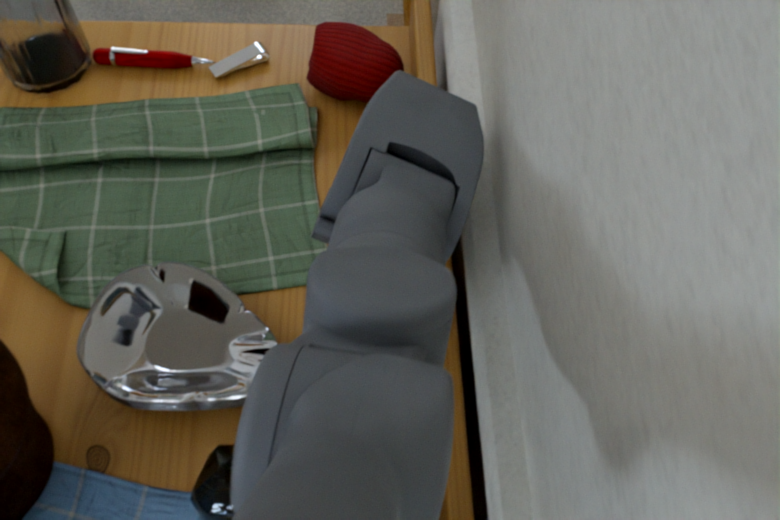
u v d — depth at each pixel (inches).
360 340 11.96
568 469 14.08
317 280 12.36
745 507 7.82
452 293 12.61
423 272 12.86
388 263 12.89
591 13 12.61
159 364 22.75
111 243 25.38
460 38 23.82
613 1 11.58
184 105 28.10
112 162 26.97
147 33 30.09
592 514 12.74
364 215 15.37
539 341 16.05
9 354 18.27
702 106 8.71
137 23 30.32
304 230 25.98
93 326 22.40
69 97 28.33
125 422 22.52
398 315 11.80
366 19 75.00
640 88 10.52
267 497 6.53
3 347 18.15
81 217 25.81
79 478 21.63
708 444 8.62
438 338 12.47
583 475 13.19
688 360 9.10
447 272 13.18
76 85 28.63
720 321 8.32
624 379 11.19
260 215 26.22
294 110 28.18
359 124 18.09
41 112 27.68
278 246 25.65
